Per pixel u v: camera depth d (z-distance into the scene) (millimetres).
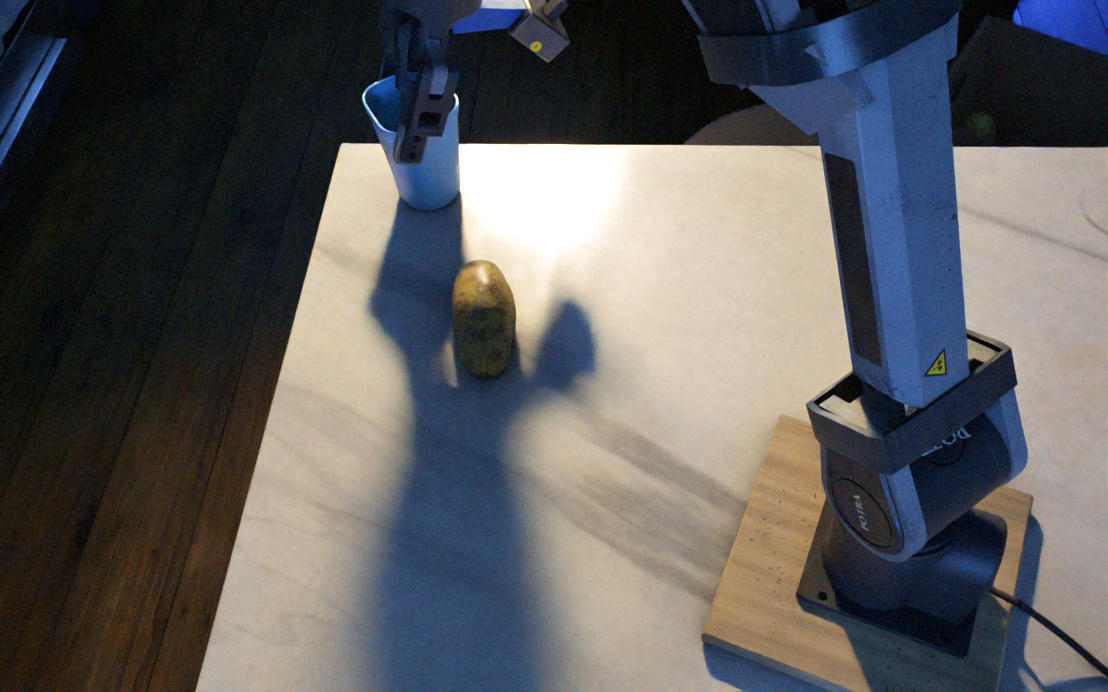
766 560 618
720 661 598
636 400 706
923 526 478
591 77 2281
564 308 756
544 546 646
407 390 720
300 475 685
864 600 587
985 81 2037
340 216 822
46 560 1662
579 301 759
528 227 804
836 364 714
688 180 825
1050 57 1938
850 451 475
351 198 833
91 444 1787
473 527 656
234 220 2083
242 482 1727
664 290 760
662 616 616
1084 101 1946
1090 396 689
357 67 2343
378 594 633
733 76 401
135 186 2155
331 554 651
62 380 1871
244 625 626
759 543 624
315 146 2198
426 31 665
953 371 459
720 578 628
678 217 802
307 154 2185
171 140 2233
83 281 2008
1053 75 1953
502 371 726
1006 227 779
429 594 631
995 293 743
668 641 606
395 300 768
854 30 359
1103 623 599
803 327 734
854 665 578
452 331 749
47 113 2155
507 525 656
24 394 1857
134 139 2241
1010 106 2035
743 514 652
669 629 611
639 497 662
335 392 723
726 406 699
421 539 653
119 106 2307
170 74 2364
